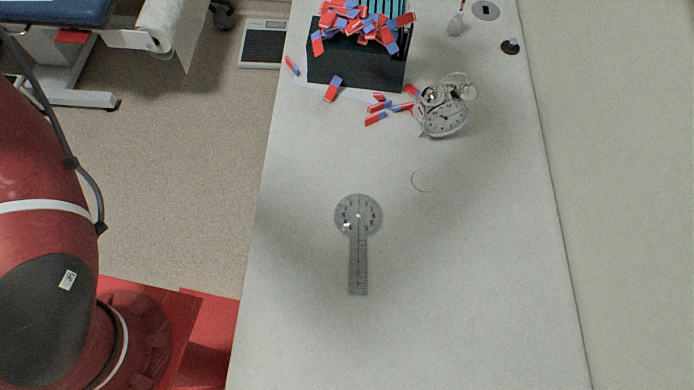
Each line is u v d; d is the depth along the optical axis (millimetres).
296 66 907
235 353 653
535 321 696
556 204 806
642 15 598
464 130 872
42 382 406
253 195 1602
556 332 689
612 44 663
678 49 527
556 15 856
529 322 695
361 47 811
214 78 1861
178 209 1561
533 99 920
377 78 869
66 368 419
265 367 646
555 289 723
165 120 1745
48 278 369
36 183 405
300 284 708
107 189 1587
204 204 1575
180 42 1440
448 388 643
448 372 654
